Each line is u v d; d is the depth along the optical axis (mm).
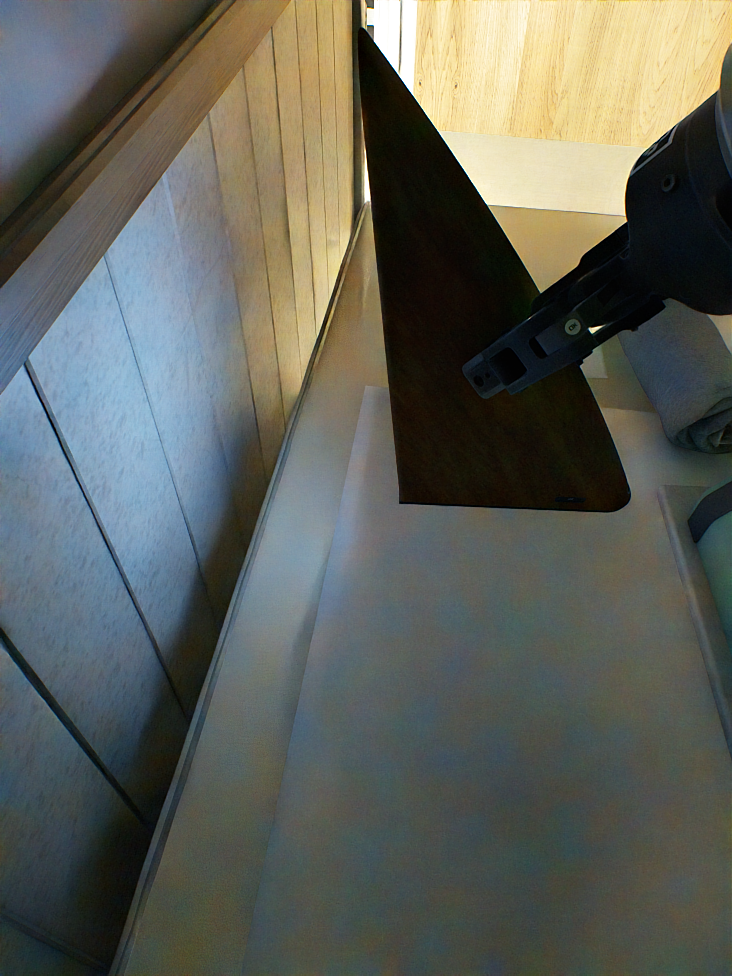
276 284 758
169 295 484
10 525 334
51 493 366
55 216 310
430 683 475
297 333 890
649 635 499
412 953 376
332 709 463
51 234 306
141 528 484
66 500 382
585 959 374
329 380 682
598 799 427
